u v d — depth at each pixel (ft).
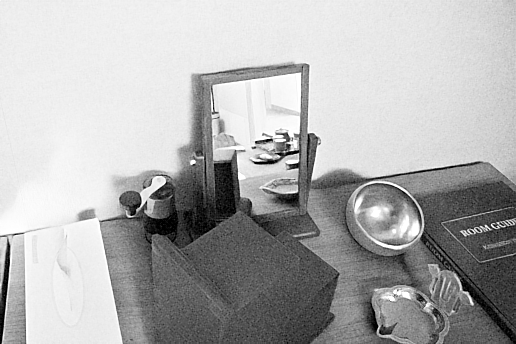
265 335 1.724
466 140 3.071
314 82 2.624
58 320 2.052
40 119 2.419
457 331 2.151
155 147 2.638
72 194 2.690
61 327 2.024
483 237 2.532
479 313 2.223
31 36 2.199
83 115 2.454
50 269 2.277
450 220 2.637
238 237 1.727
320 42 2.505
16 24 2.159
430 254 2.514
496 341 2.108
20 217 2.701
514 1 2.609
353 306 2.268
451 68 2.757
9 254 2.821
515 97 2.965
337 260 2.495
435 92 2.823
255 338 1.674
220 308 1.418
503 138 3.127
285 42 2.466
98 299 2.134
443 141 3.037
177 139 2.640
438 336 2.068
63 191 2.668
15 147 2.472
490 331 2.148
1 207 2.642
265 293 1.569
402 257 2.501
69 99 2.394
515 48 2.773
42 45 2.230
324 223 2.713
